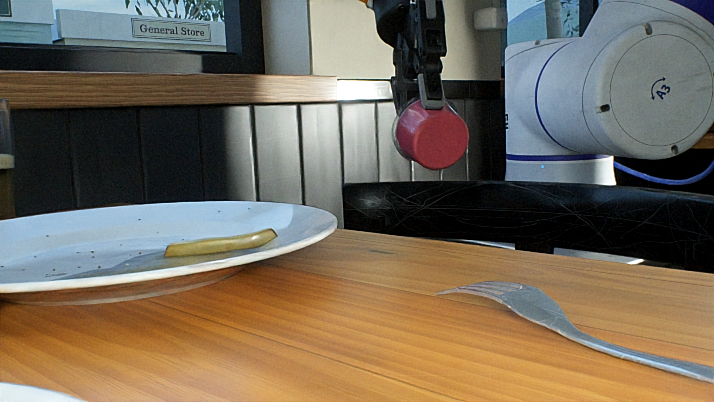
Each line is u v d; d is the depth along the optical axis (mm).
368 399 222
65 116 851
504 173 1607
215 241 439
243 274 411
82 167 868
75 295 342
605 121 753
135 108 919
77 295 342
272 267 427
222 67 1167
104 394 236
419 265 414
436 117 634
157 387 240
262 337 290
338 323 305
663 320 289
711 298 317
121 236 517
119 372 257
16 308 356
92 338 300
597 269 383
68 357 276
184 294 369
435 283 368
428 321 302
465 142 654
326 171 1182
